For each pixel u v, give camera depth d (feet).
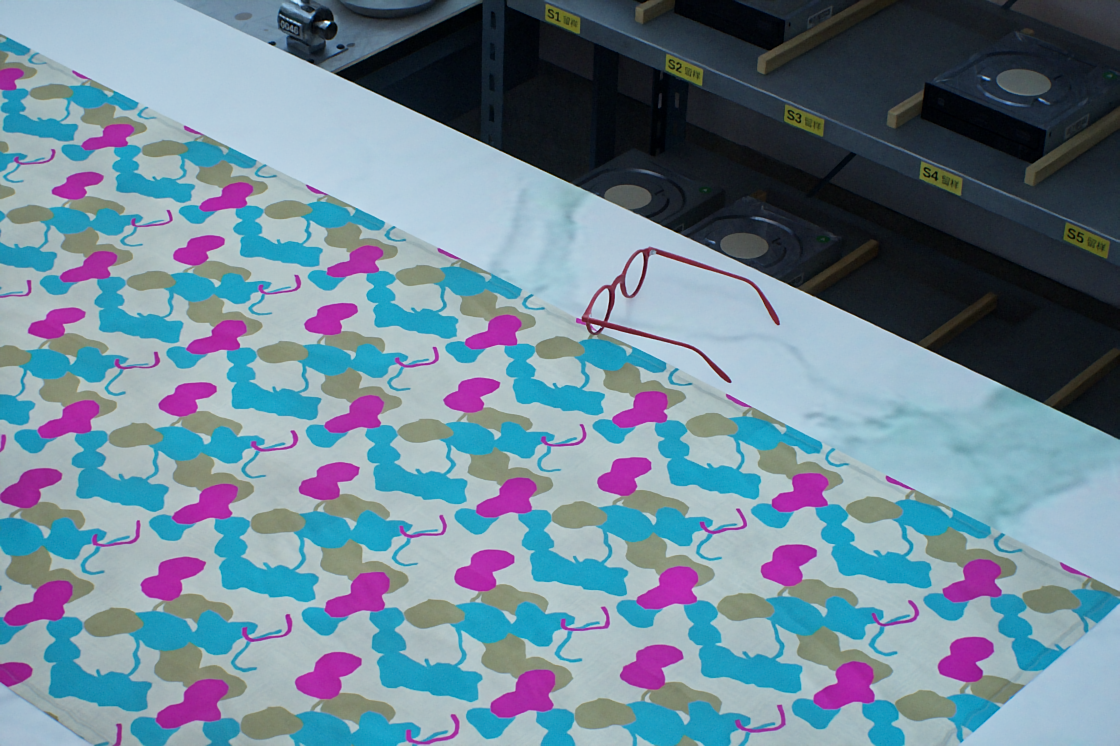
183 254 7.940
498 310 7.739
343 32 10.020
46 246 7.957
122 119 8.590
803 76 9.419
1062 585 6.780
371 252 7.976
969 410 7.401
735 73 9.423
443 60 10.606
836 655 6.536
